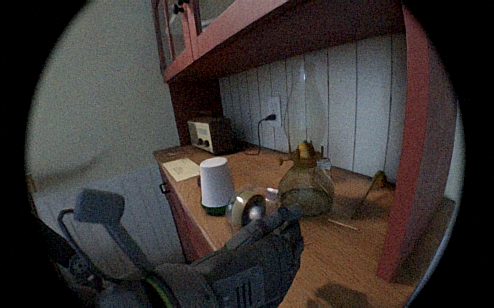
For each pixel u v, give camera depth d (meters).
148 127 1.060
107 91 0.916
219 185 0.395
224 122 0.807
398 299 0.186
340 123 0.529
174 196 0.724
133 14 0.891
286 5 0.229
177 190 0.546
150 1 0.915
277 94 0.718
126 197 1.071
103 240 1.040
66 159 0.873
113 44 0.880
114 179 1.012
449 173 0.343
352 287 0.219
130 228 1.114
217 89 1.113
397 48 0.357
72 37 0.766
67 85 0.811
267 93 0.765
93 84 0.874
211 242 0.332
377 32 0.350
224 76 0.998
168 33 0.700
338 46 0.470
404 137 0.169
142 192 1.114
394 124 0.407
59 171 0.863
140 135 1.047
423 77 0.142
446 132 0.227
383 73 0.398
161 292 0.098
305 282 0.238
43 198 0.828
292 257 0.162
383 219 0.327
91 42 0.823
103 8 0.806
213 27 0.389
